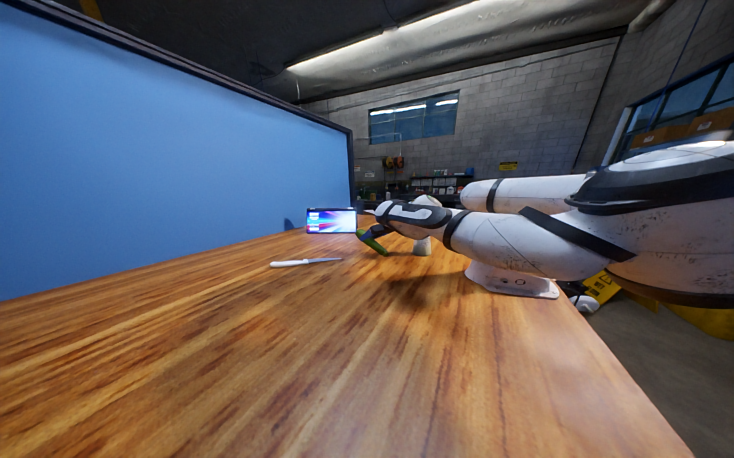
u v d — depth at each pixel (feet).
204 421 0.774
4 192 1.565
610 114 11.173
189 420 0.778
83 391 0.894
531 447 0.685
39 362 1.047
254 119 3.150
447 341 1.151
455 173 15.504
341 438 0.716
